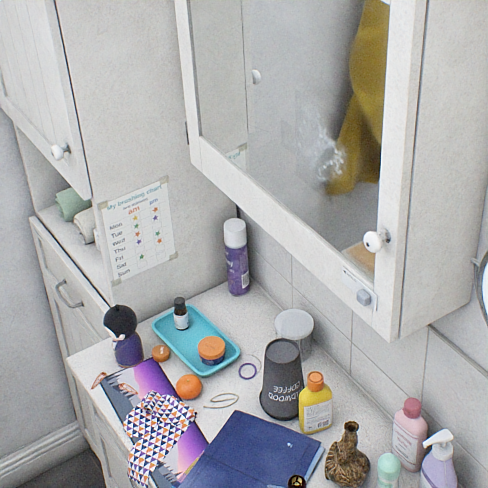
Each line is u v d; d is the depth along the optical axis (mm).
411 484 1748
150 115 1824
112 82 1736
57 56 1648
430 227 1334
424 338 1648
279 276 2061
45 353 2625
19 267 2417
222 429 1852
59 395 2743
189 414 1878
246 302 2137
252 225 2078
